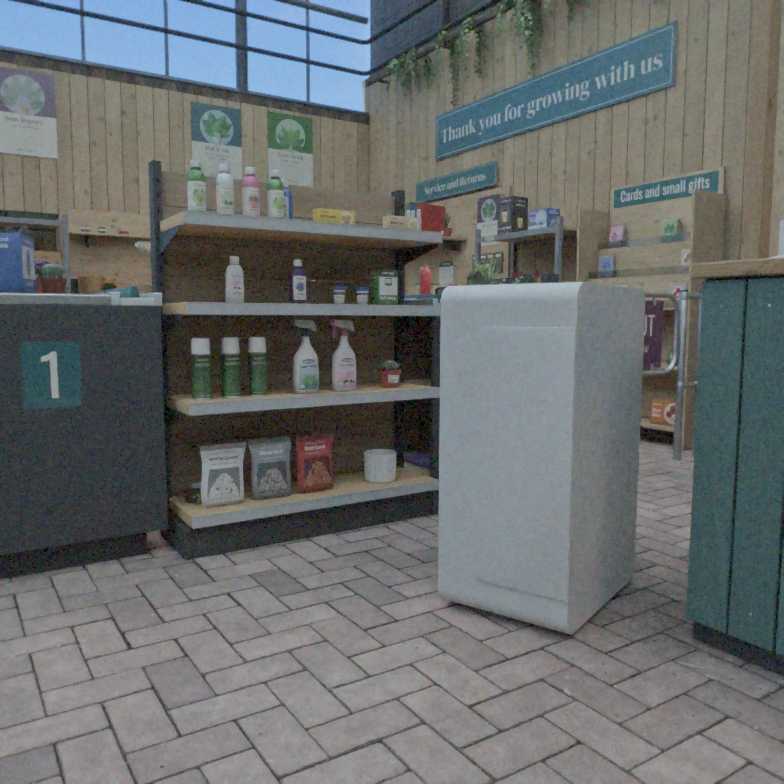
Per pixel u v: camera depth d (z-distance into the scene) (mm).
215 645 1688
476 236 5591
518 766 1231
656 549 2398
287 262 2681
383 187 7468
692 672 1560
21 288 2135
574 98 5172
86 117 6111
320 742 1302
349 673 1556
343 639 1723
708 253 4175
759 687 1494
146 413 2250
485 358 1754
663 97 4559
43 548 2165
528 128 5589
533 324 1673
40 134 5919
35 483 2091
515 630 1778
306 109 7220
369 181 7703
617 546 1959
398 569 2215
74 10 5869
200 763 1237
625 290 1873
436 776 1203
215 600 1960
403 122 7087
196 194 2234
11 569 2121
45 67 5900
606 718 1381
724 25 4179
